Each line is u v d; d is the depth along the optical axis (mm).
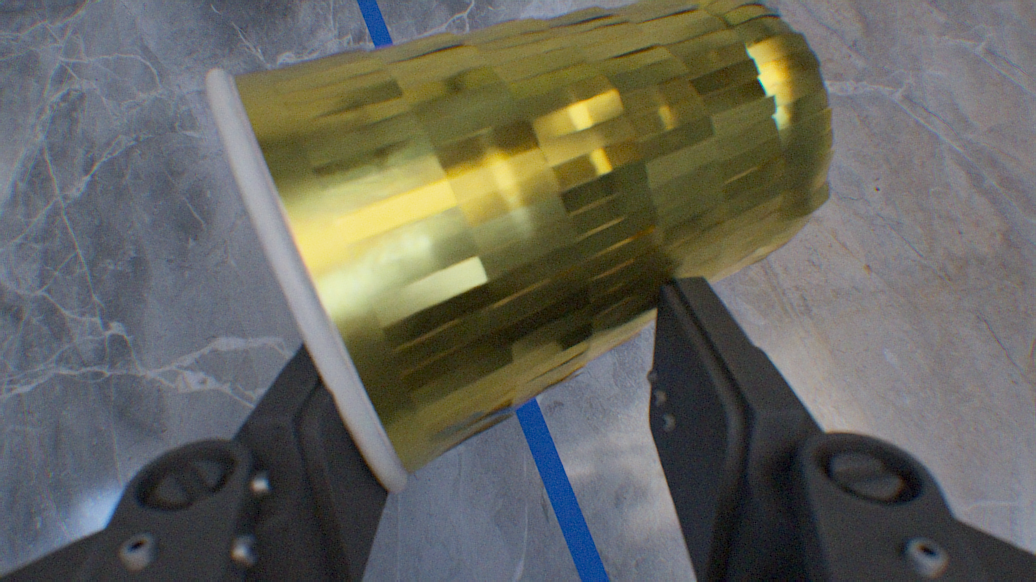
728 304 304
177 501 54
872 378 285
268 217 64
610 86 85
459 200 73
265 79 79
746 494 62
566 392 297
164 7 414
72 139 384
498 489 286
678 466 84
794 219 104
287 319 326
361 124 73
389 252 69
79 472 309
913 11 351
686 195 88
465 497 286
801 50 96
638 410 291
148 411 316
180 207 357
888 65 340
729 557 68
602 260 83
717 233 95
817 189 103
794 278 305
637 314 95
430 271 71
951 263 299
